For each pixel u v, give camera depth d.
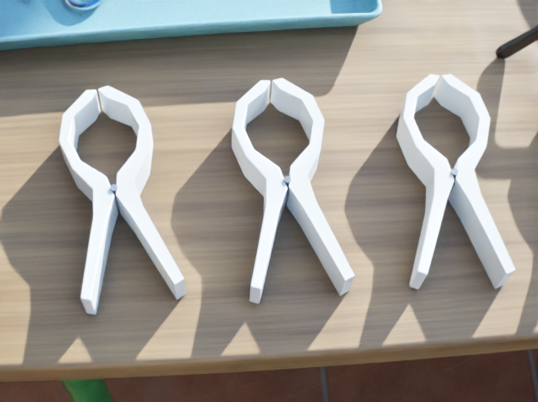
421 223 0.476
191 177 0.482
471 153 0.472
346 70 0.519
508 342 0.453
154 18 0.523
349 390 1.182
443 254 0.469
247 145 0.467
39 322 0.440
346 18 0.512
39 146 0.486
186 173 0.483
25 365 0.430
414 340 0.446
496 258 0.448
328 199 0.480
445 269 0.465
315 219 0.450
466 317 0.453
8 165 0.479
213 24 0.504
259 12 0.528
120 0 0.529
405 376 1.194
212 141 0.492
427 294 0.458
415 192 0.485
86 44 0.518
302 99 0.482
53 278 0.451
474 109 0.487
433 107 0.510
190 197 0.476
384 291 0.458
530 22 0.544
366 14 0.512
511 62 0.529
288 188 0.464
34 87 0.503
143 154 0.462
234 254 0.463
